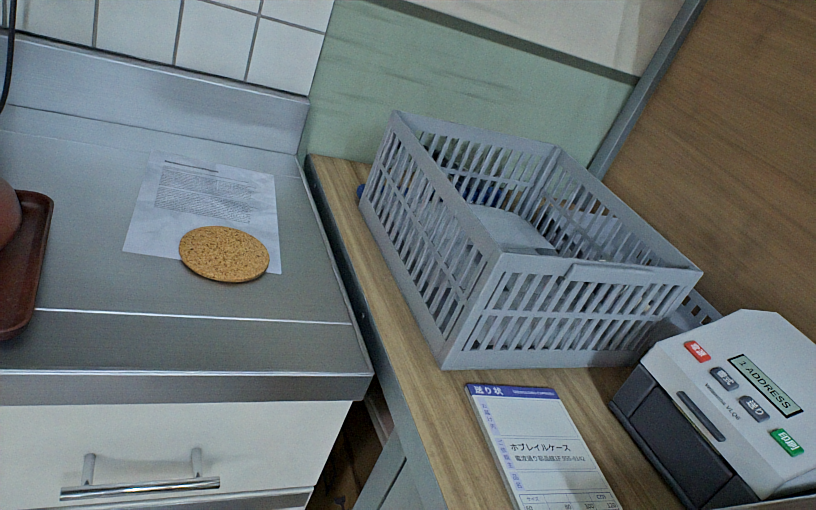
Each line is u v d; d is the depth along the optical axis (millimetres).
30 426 503
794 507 469
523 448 563
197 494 634
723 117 938
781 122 853
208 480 562
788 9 861
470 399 602
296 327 604
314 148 972
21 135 715
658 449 609
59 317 509
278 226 748
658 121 1052
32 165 673
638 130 1091
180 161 795
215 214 720
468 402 601
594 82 1067
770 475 512
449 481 510
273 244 711
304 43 857
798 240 815
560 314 639
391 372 602
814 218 799
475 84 993
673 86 1031
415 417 558
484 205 963
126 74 786
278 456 638
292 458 648
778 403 560
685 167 992
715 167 941
